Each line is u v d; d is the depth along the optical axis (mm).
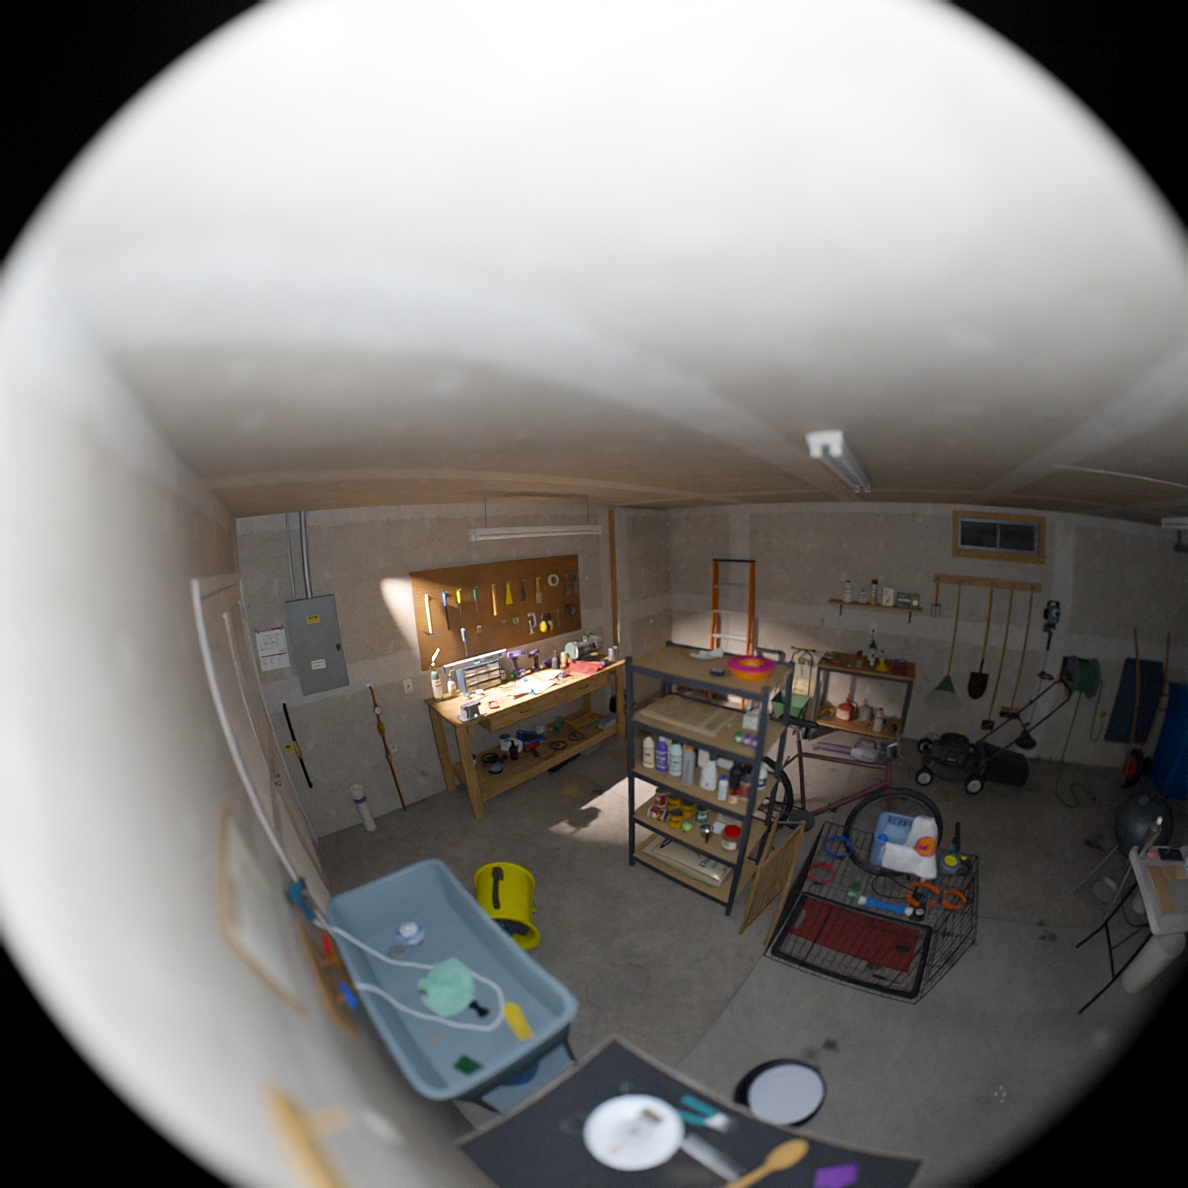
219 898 318
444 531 2893
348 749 2394
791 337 507
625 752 3680
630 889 1990
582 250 323
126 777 204
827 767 3014
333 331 384
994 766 2000
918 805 2195
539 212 253
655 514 4722
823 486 2390
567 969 1415
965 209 124
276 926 482
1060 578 1894
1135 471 430
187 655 602
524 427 1064
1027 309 206
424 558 2792
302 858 1289
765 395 804
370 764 2524
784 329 485
